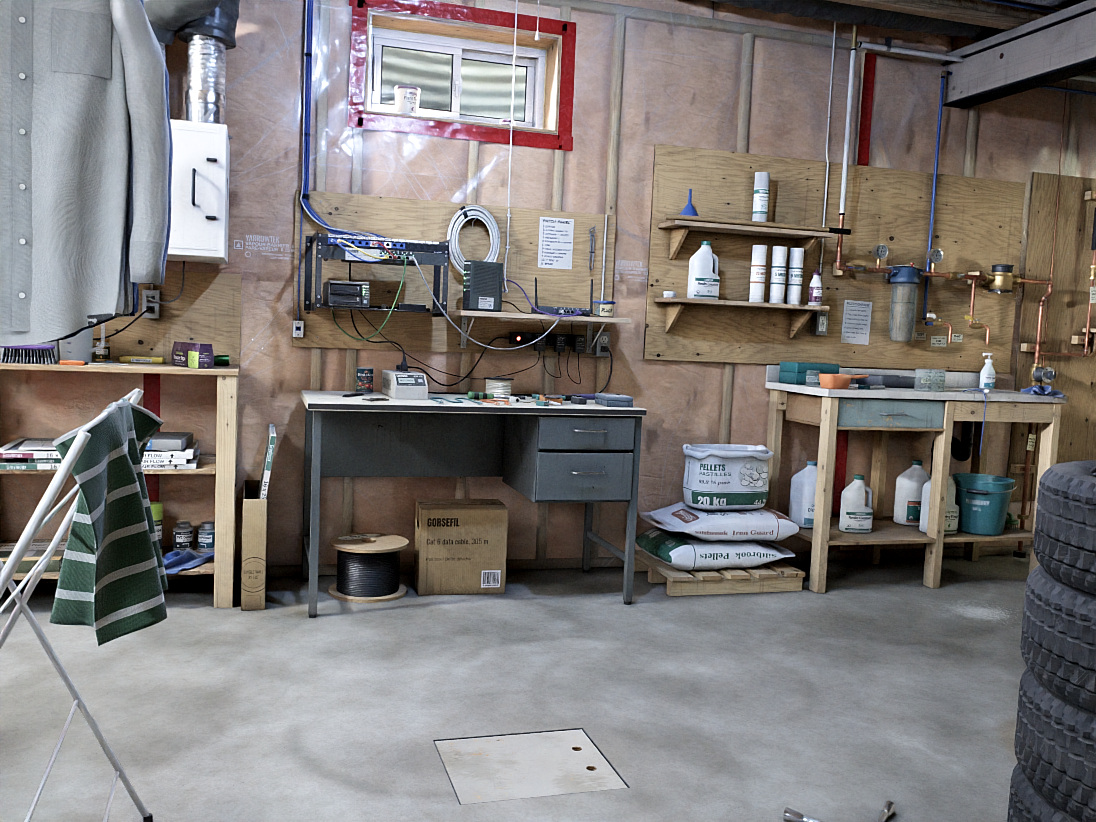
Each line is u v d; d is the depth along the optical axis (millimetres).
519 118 4548
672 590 3870
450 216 3932
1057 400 4267
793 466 4538
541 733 2506
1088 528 1703
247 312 3766
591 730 2534
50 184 1723
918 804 2207
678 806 2147
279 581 3827
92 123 1747
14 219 1724
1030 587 1882
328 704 2627
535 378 4121
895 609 3825
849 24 4413
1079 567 1719
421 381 3621
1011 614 3828
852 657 3217
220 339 3725
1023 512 4848
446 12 3867
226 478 3408
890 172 4500
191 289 3678
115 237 1785
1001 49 4222
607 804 2141
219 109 3400
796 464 4543
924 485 4297
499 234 3956
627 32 4110
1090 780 1687
